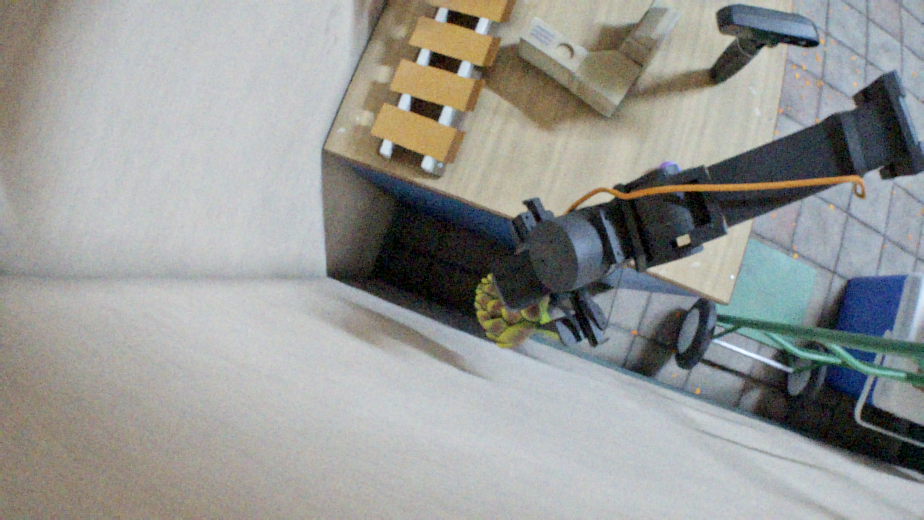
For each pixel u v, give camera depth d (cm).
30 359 21.1
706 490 46.1
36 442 15.5
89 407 20.6
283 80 61.2
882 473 92.4
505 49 78.3
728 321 124.8
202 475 20.6
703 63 75.2
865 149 32.8
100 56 31.6
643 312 147.3
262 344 44.4
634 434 63.3
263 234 72.0
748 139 74.0
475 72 77.4
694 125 75.0
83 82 31.0
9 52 22.8
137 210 43.4
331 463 27.7
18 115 25.8
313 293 80.7
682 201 40.7
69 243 35.3
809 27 51.9
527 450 43.2
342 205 100.2
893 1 139.4
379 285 128.6
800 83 144.1
